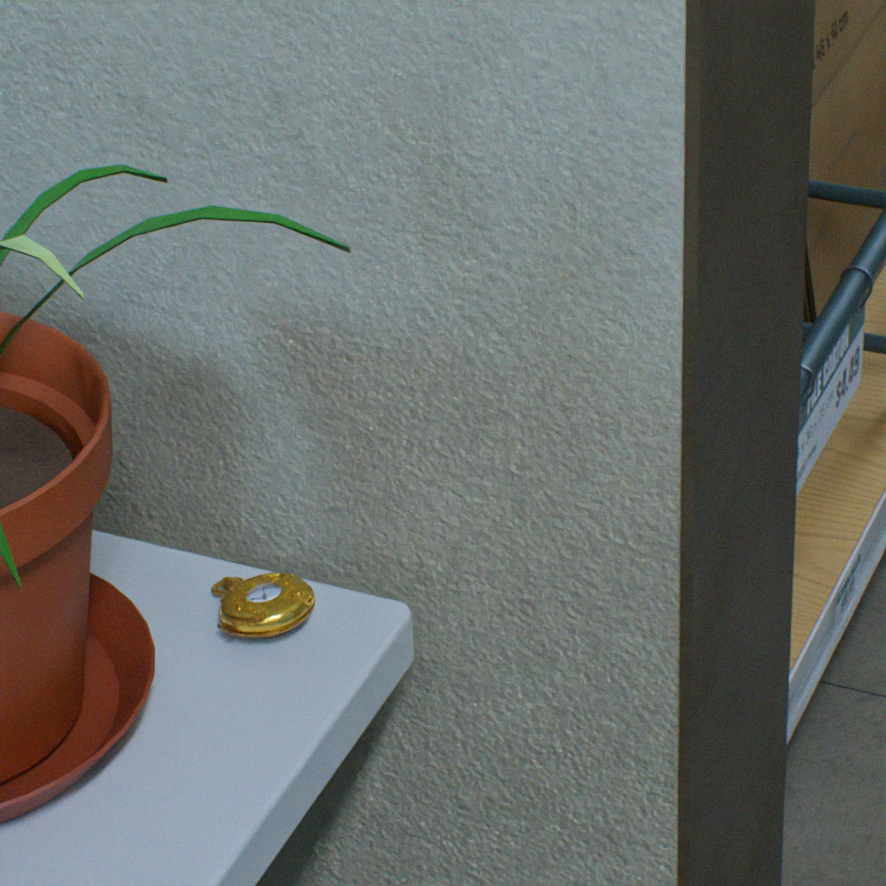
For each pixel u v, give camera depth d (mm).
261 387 992
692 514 935
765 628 1066
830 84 2318
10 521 827
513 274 915
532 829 1053
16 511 827
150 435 1030
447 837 1077
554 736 1021
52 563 863
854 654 2127
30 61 957
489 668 1017
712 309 906
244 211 777
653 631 972
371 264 939
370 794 1083
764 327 975
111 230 983
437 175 907
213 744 925
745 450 983
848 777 2003
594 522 957
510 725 1028
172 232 971
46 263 747
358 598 991
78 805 902
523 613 995
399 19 880
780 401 1018
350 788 1086
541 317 919
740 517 995
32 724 897
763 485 1018
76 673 913
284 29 902
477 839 1070
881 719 2058
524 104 876
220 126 936
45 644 881
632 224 883
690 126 853
